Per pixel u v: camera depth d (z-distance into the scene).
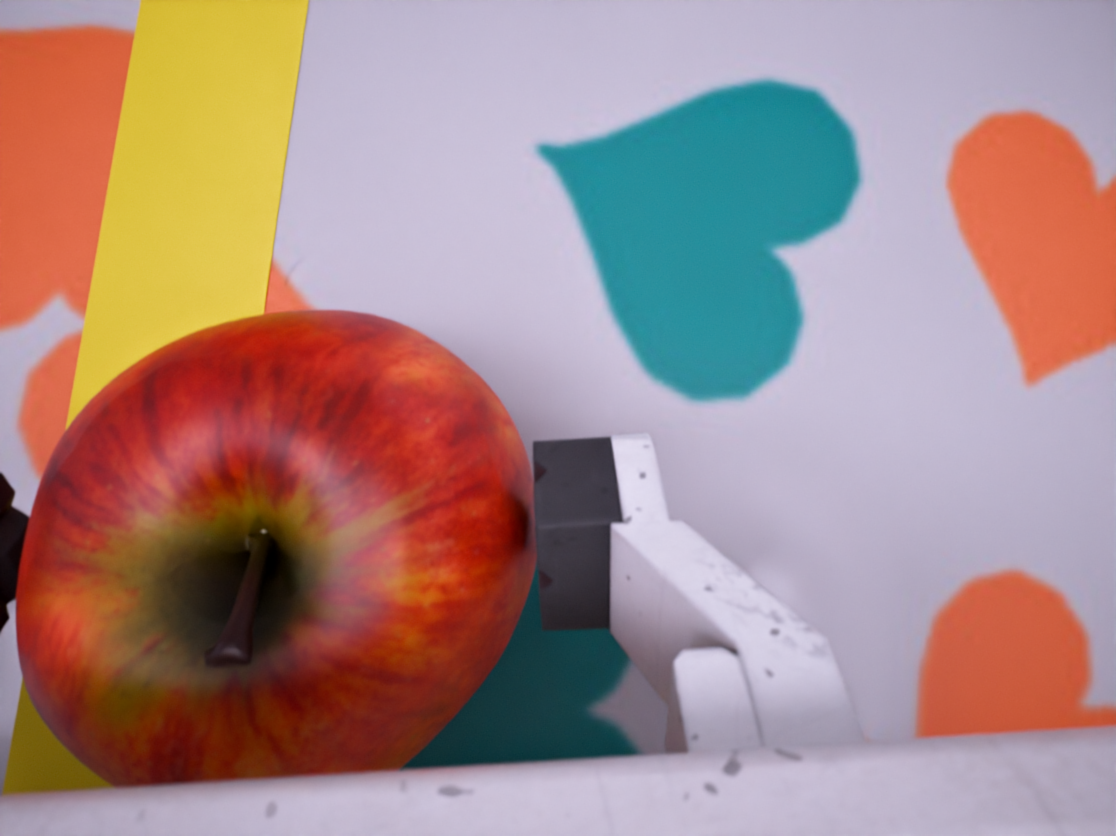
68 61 0.148
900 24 0.157
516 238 0.148
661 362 0.146
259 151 0.147
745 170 0.152
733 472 0.144
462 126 0.150
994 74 0.157
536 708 0.137
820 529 0.143
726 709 0.061
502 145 0.150
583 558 0.083
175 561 0.083
